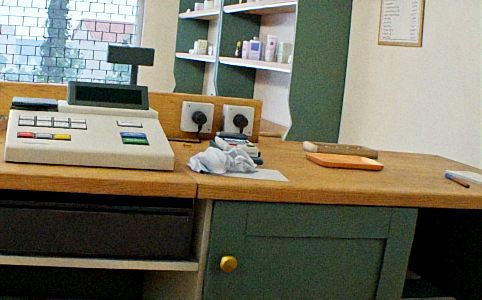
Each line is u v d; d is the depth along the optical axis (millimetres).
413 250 2023
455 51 2003
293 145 1909
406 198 1320
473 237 1759
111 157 1289
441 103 2088
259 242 1306
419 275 2036
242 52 3774
